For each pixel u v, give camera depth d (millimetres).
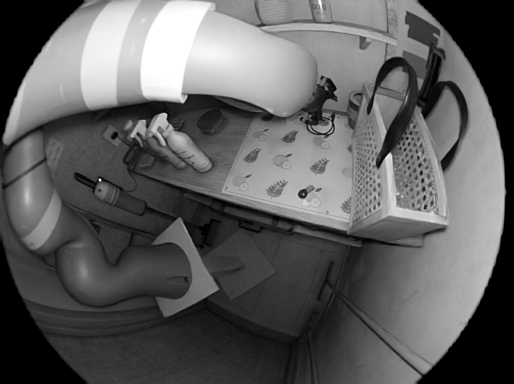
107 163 596
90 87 56
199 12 56
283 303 939
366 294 421
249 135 491
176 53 74
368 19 113
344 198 330
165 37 61
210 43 79
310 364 447
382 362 98
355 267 670
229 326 903
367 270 512
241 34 82
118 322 364
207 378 317
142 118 721
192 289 465
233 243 1223
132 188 780
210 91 121
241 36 83
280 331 844
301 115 462
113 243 679
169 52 72
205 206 1453
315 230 754
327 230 713
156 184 946
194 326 752
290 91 141
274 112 169
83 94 56
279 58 106
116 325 347
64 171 360
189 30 63
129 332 393
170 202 1093
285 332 830
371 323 226
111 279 226
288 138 441
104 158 572
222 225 1326
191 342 572
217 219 1362
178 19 54
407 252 277
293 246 1089
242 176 438
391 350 108
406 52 124
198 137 572
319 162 384
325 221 327
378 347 161
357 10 105
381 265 409
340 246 977
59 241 107
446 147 149
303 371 378
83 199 487
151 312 578
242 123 525
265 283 1039
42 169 72
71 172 401
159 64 77
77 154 416
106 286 202
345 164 359
